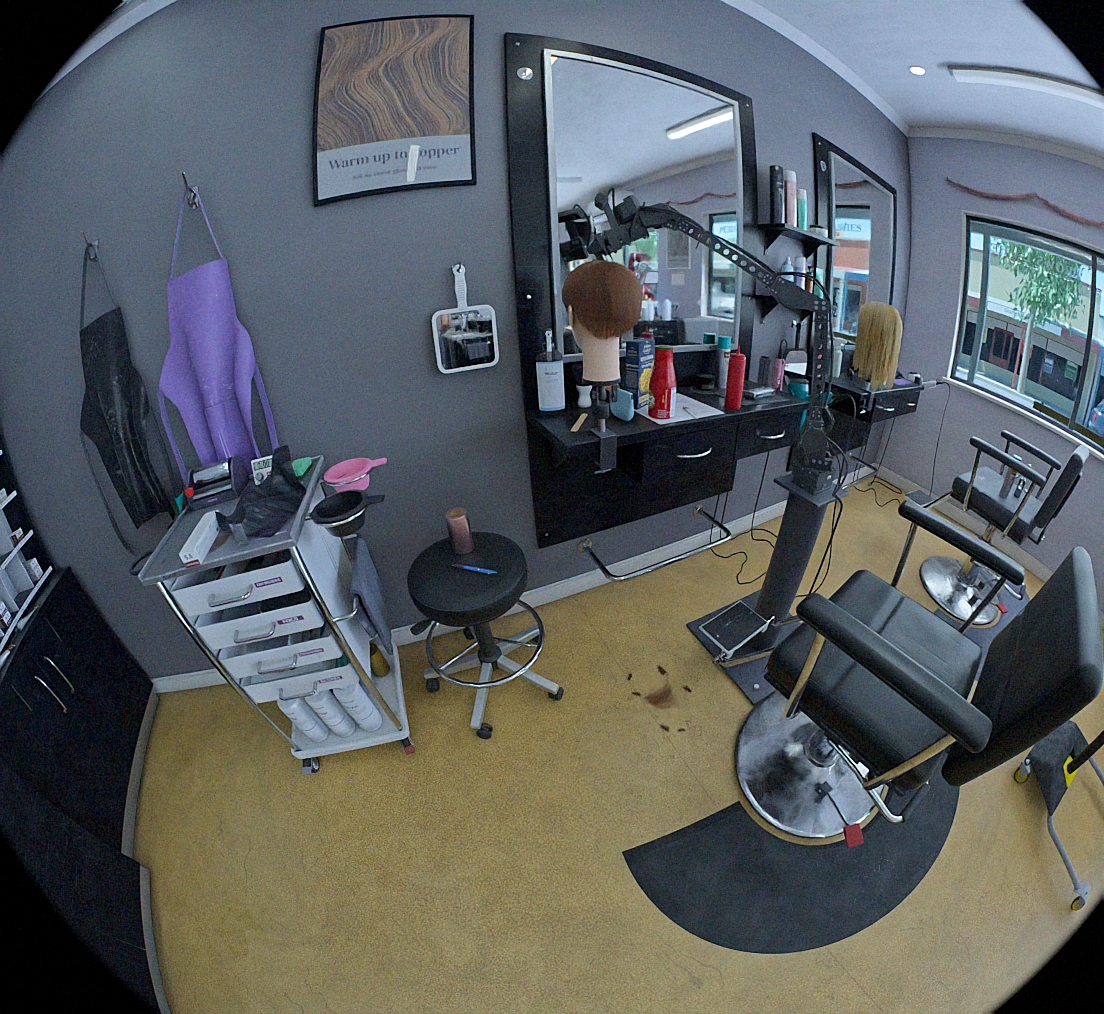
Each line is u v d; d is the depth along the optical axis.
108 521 0.709
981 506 1.133
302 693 0.764
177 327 0.642
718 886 0.641
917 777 0.419
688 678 1.280
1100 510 0.823
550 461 1.345
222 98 0.385
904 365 2.093
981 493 1.134
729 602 1.590
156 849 0.411
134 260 0.488
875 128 1.174
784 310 1.491
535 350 1.146
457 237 0.915
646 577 1.768
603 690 1.265
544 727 1.144
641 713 1.174
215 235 0.606
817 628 0.545
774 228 1.186
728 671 1.273
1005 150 0.673
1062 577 0.355
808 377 1.695
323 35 0.408
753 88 0.924
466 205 0.879
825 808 0.753
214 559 0.557
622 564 1.742
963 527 1.852
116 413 0.605
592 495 1.486
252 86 0.415
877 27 0.462
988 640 1.081
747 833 0.762
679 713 1.160
